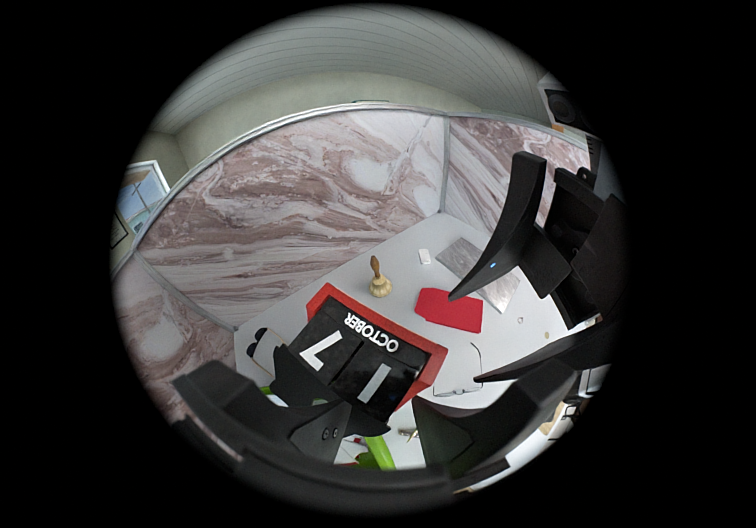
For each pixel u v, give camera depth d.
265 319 0.471
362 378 0.078
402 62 0.927
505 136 0.263
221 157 0.172
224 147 0.156
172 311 0.169
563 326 0.208
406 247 0.617
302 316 0.467
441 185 0.654
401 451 0.152
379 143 0.375
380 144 0.379
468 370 0.269
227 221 0.267
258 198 0.292
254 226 0.325
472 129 0.350
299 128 0.241
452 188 0.628
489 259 0.078
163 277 0.161
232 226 0.283
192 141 0.625
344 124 0.288
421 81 1.656
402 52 0.645
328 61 0.749
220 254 0.292
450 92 2.073
